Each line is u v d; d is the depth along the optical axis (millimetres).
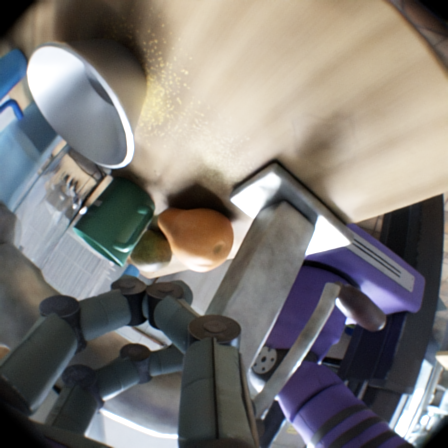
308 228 213
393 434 175
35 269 131
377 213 186
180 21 127
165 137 236
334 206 206
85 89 209
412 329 402
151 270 439
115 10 129
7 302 100
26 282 117
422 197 149
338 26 94
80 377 88
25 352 52
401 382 357
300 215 212
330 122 146
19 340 101
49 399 103
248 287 181
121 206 332
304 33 106
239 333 83
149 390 129
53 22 148
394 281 397
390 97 111
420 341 397
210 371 62
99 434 113
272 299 187
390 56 92
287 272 197
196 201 310
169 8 120
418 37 74
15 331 101
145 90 185
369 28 86
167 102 195
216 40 132
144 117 224
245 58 136
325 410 256
